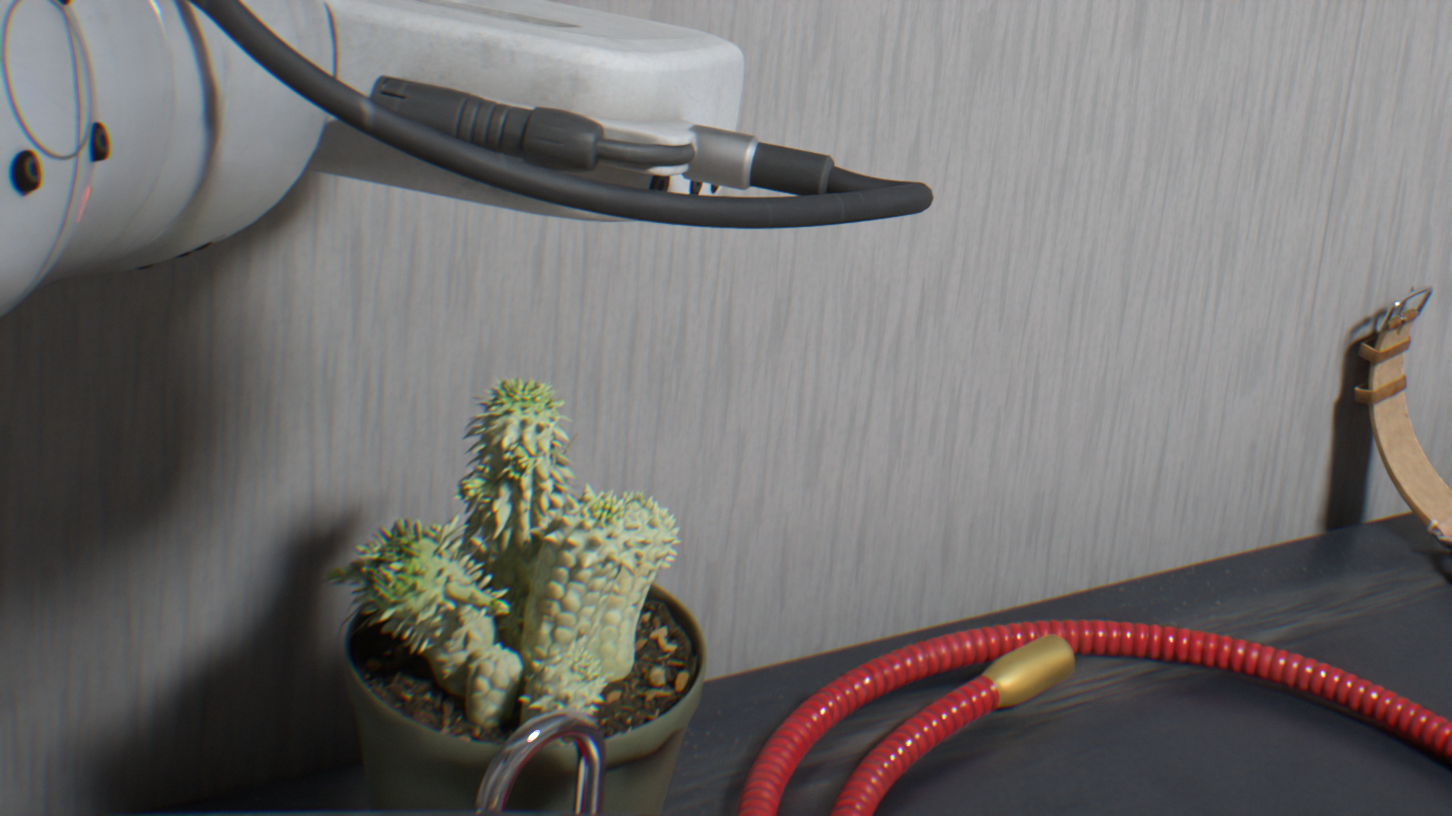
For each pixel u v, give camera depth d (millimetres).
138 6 542
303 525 847
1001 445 971
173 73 550
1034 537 993
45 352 788
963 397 955
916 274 928
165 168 553
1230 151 977
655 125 643
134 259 588
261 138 593
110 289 791
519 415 781
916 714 893
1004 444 971
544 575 761
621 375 885
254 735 864
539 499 785
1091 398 984
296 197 810
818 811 866
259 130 591
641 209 577
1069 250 956
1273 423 1031
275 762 871
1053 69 927
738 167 642
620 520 761
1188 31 949
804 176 642
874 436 942
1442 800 906
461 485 774
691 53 665
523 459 774
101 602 823
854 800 854
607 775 761
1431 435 1074
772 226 601
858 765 870
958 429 959
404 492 860
